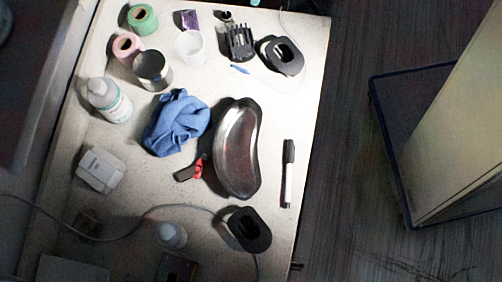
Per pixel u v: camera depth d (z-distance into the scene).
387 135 1.711
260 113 0.931
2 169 0.382
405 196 1.633
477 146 0.934
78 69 0.925
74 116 0.931
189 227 0.915
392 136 1.707
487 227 1.735
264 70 0.997
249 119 0.967
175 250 0.904
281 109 0.968
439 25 2.002
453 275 1.697
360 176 1.841
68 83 0.927
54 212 0.905
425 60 1.959
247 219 0.902
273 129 0.957
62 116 0.898
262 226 0.871
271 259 0.884
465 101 0.951
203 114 0.958
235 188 0.927
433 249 1.733
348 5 2.067
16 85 0.417
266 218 0.907
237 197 0.887
